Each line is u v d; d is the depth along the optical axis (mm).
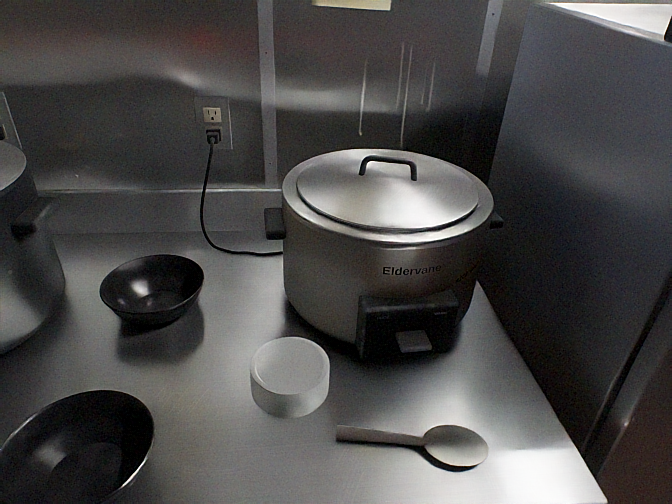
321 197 791
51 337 853
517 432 728
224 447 687
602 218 720
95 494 623
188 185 1114
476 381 806
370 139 1102
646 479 769
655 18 774
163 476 649
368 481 653
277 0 934
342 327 812
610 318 709
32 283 794
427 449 683
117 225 1134
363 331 758
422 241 712
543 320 886
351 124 1079
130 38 942
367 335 762
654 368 634
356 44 991
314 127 1073
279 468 664
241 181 1123
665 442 720
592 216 742
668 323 608
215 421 722
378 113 1072
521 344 969
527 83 921
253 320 908
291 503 625
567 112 799
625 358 682
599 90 721
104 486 632
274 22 953
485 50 1024
